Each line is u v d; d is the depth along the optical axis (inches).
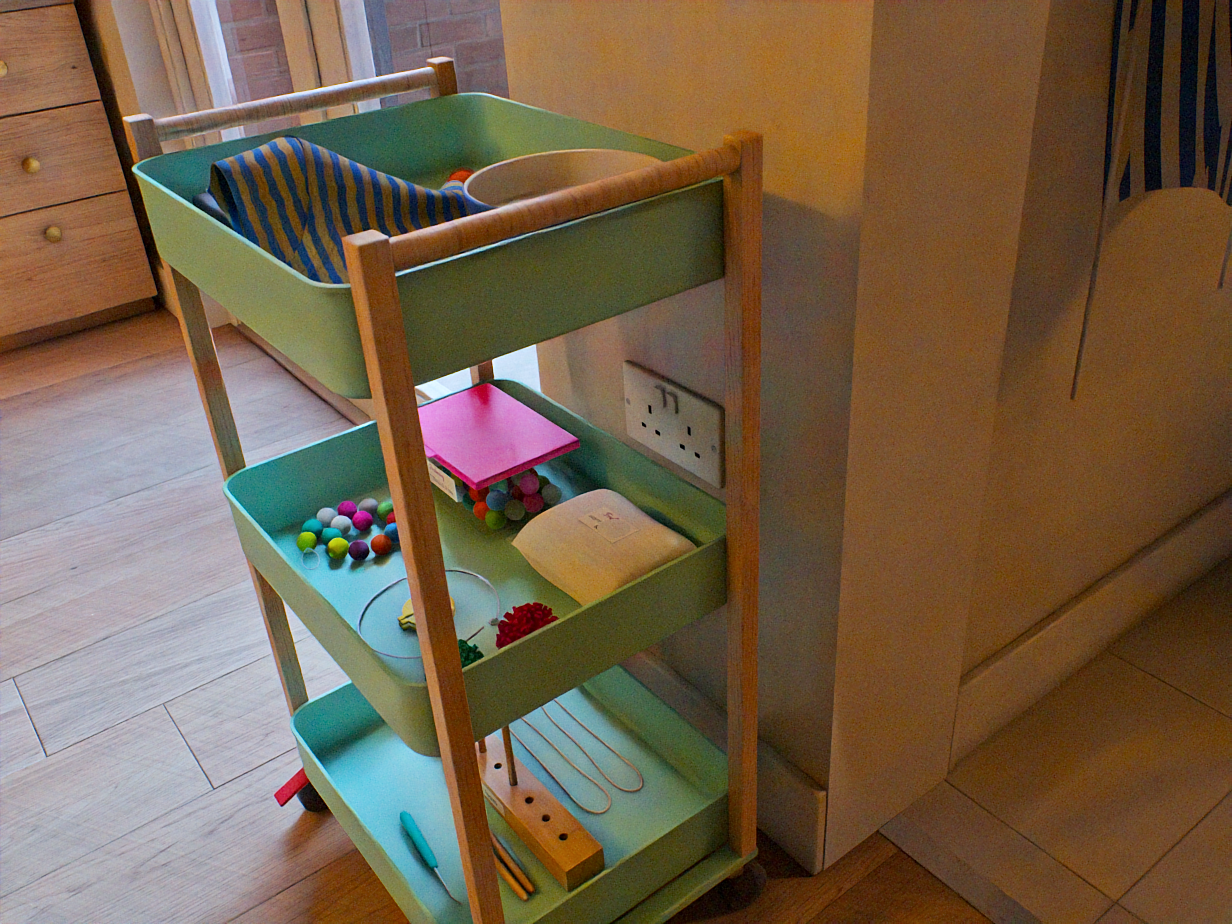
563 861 41.04
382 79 38.81
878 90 29.84
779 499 39.11
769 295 35.71
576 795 45.33
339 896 45.82
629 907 40.40
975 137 33.22
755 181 29.20
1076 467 47.50
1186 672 54.40
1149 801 47.72
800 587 39.96
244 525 39.13
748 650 37.28
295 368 89.54
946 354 36.68
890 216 32.18
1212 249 47.55
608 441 41.63
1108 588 53.20
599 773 46.29
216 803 50.58
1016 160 34.95
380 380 24.56
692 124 35.77
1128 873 44.67
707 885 41.46
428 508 26.67
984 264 36.05
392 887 40.72
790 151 32.70
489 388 45.35
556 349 48.13
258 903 45.75
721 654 46.05
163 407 85.86
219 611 63.01
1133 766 49.45
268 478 41.63
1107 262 42.47
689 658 48.35
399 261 23.72
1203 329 50.06
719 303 37.92
